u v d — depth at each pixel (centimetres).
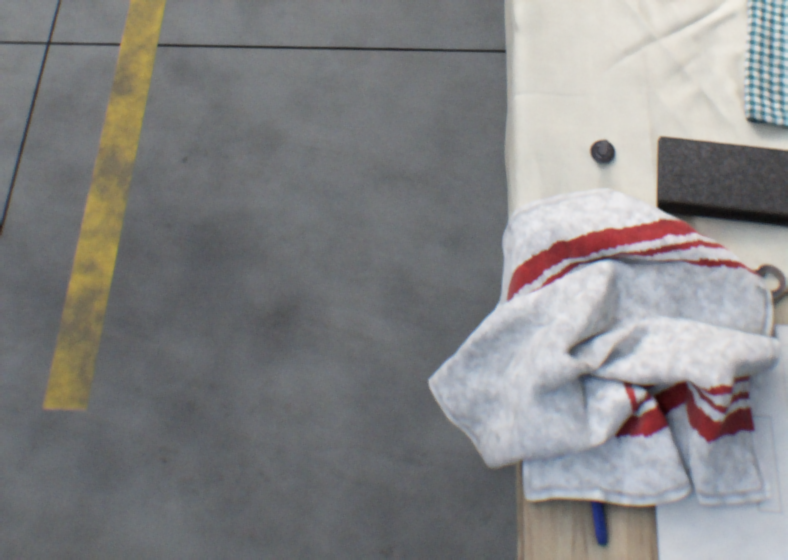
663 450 84.3
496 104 204.3
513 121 104.2
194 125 204.5
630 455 85.5
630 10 109.3
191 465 171.8
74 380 179.7
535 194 98.7
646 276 92.5
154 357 181.3
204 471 171.3
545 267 94.3
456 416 94.2
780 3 108.5
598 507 84.0
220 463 171.8
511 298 94.7
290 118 204.5
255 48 213.1
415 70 209.0
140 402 177.4
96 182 198.9
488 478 169.1
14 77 211.7
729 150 99.3
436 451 171.5
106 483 170.9
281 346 181.4
